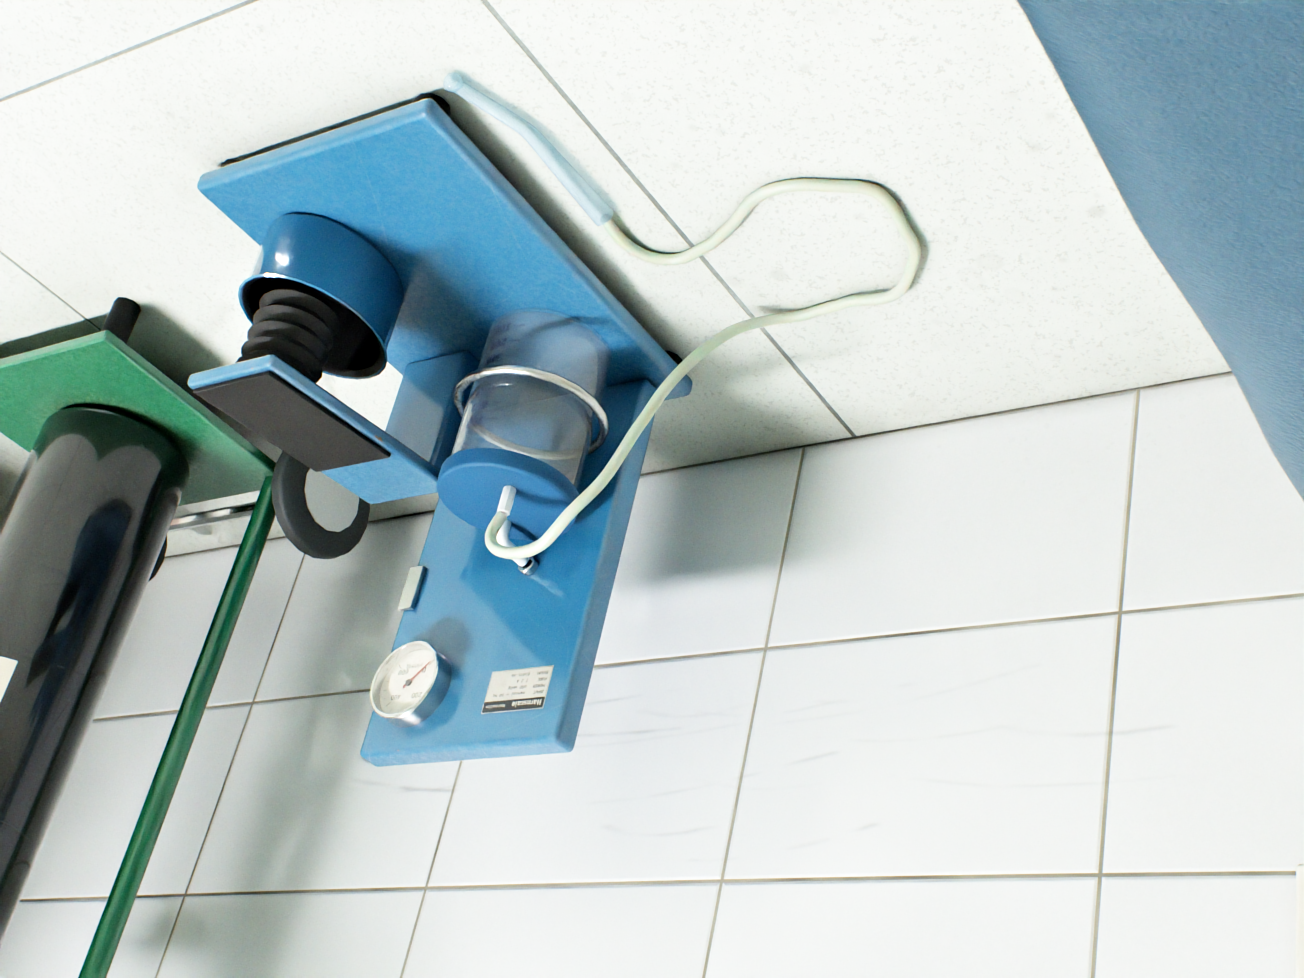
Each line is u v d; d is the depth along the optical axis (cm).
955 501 148.8
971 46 118.4
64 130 145.7
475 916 153.3
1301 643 125.5
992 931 126.6
